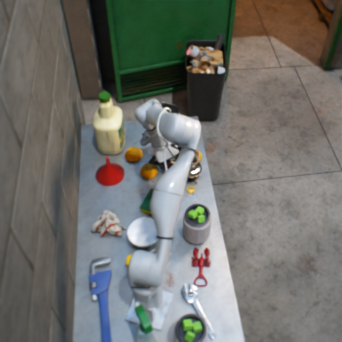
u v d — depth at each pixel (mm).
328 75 3891
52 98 1407
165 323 1464
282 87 3721
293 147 3261
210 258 1638
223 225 2752
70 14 2849
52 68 1441
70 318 1396
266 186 2991
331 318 2414
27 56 1113
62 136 1519
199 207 1624
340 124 3476
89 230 1671
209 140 3231
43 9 1380
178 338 1307
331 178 3091
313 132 3387
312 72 3899
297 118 3478
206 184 1869
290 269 2591
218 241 1689
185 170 1315
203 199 1815
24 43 1093
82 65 3157
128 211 1743
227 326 1475
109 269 1544
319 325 2382
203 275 1584
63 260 1360
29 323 941
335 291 2523
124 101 3410
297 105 3582
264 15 4470
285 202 2915
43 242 1125
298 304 2451
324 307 2453
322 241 2739
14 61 988
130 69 3229
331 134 3390
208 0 3083
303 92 3701
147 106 1592
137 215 1735
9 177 886
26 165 1019
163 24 3074
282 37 4230
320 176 3095
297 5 4665
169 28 3118
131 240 1618
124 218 1720
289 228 2782
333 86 3792
